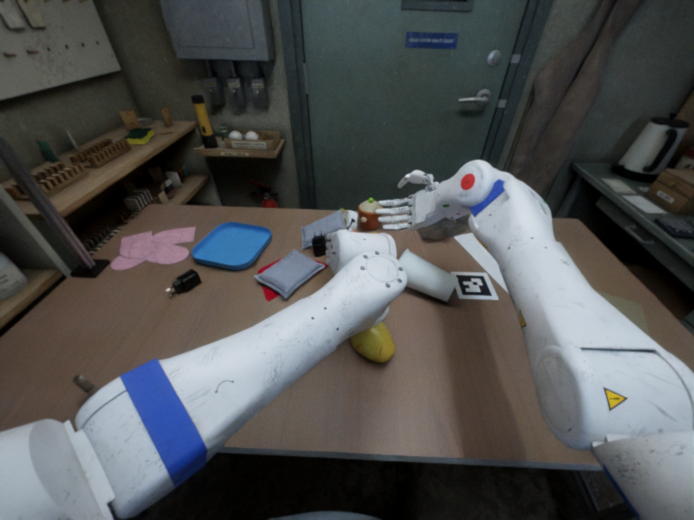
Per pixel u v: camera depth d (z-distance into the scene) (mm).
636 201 1118
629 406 230
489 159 1435
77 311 659
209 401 259
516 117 1322
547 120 1272
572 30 1120
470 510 1011
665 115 1290
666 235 960
